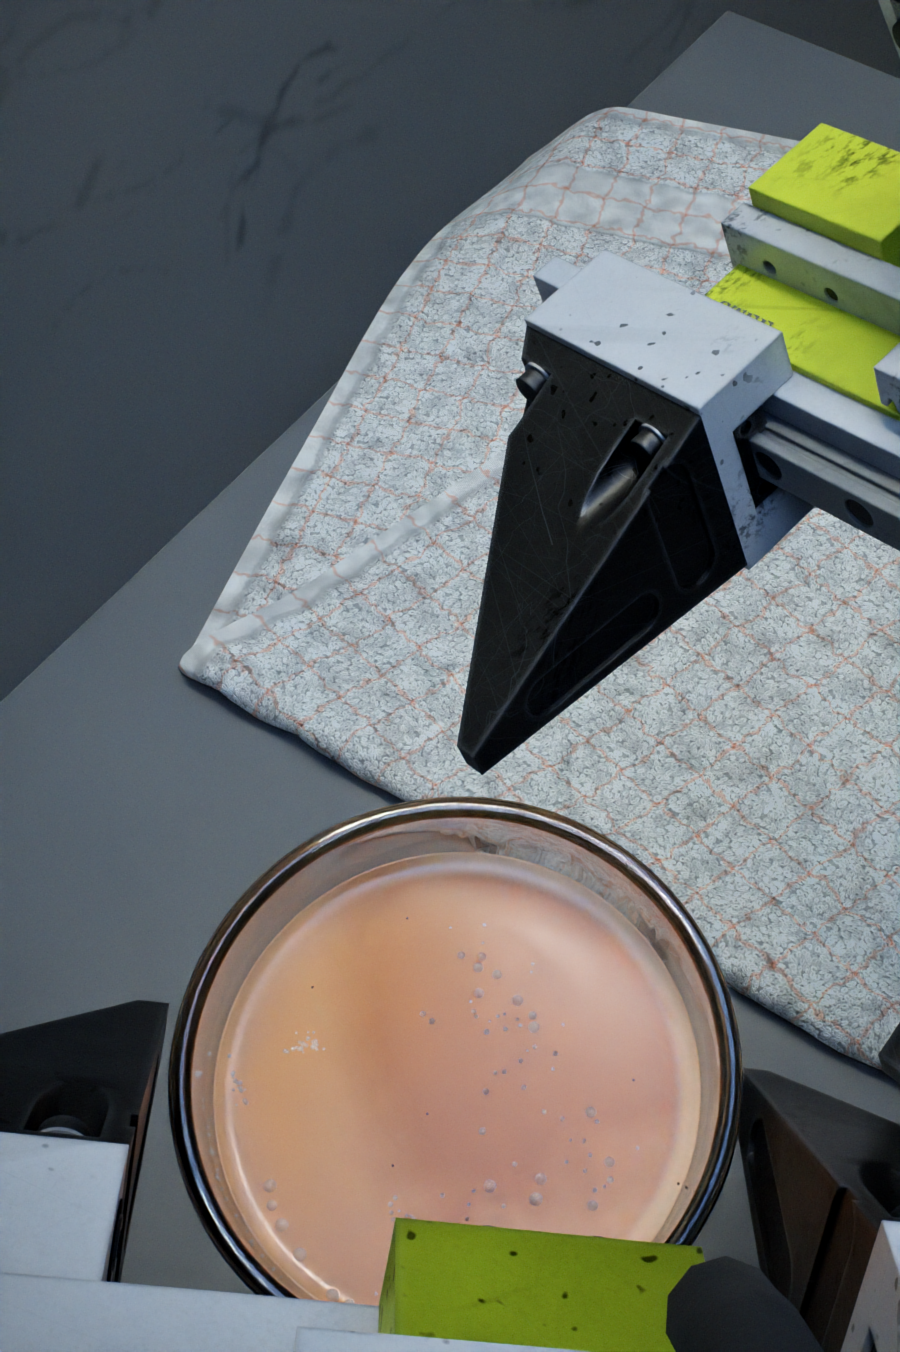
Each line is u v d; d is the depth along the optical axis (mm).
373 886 271
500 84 1053
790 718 674
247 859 664
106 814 678
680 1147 260
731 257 343
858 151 333
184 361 941
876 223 321
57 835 674
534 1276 171
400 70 974
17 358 846
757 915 626
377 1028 264
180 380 946
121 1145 193
